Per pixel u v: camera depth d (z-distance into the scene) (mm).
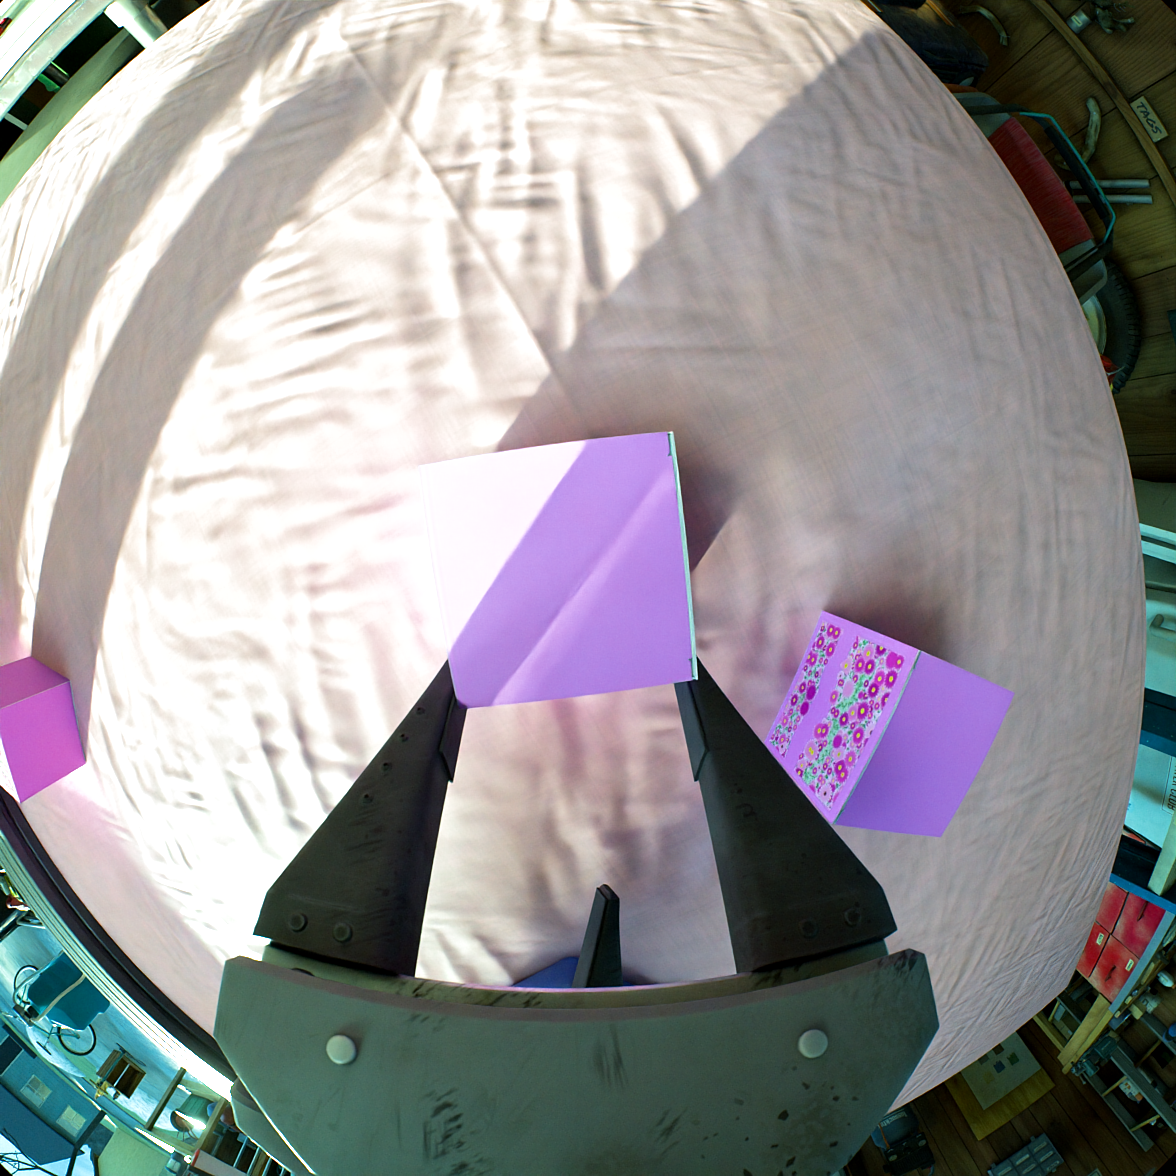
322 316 190
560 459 131
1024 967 305
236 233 178
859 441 206
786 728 212
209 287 182
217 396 193
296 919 73
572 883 238
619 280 193
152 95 141
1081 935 314
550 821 231
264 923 71
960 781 153
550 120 176
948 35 333
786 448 206
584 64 168
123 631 210
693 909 244
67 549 200
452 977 251
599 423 203
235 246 179
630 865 237
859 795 151
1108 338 604
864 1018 52
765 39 162
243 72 150
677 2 155
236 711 219
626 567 136
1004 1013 329
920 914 260
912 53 156
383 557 209
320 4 140
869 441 206
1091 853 275
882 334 198
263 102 159
